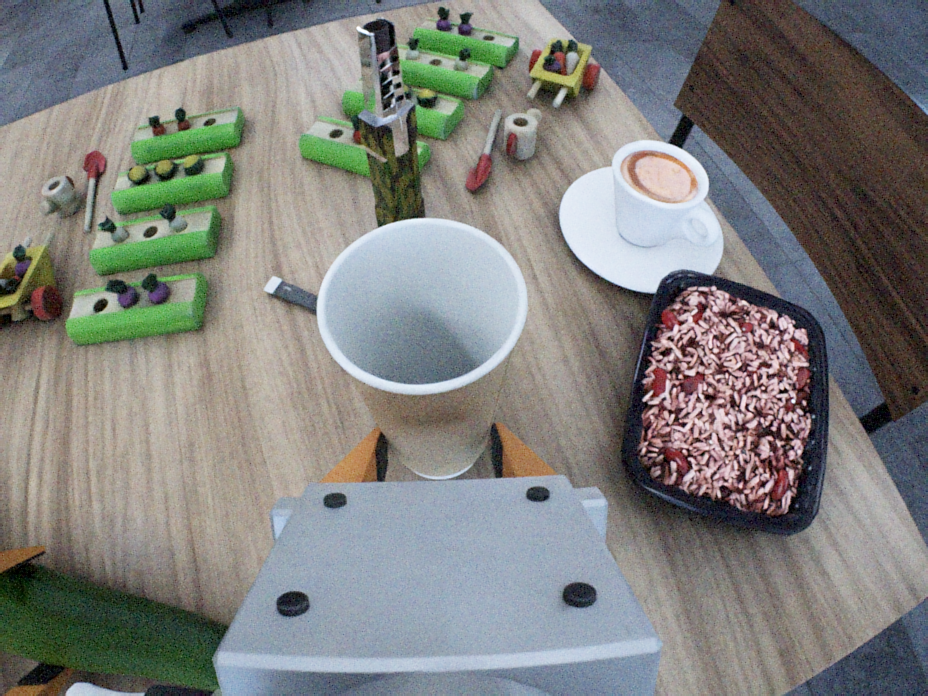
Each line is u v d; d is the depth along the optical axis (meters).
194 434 0.305
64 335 0.343
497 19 0.546
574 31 1.912
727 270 0.363
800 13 0.447
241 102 0.475
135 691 0.229
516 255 0.370
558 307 0.348
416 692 0.070
